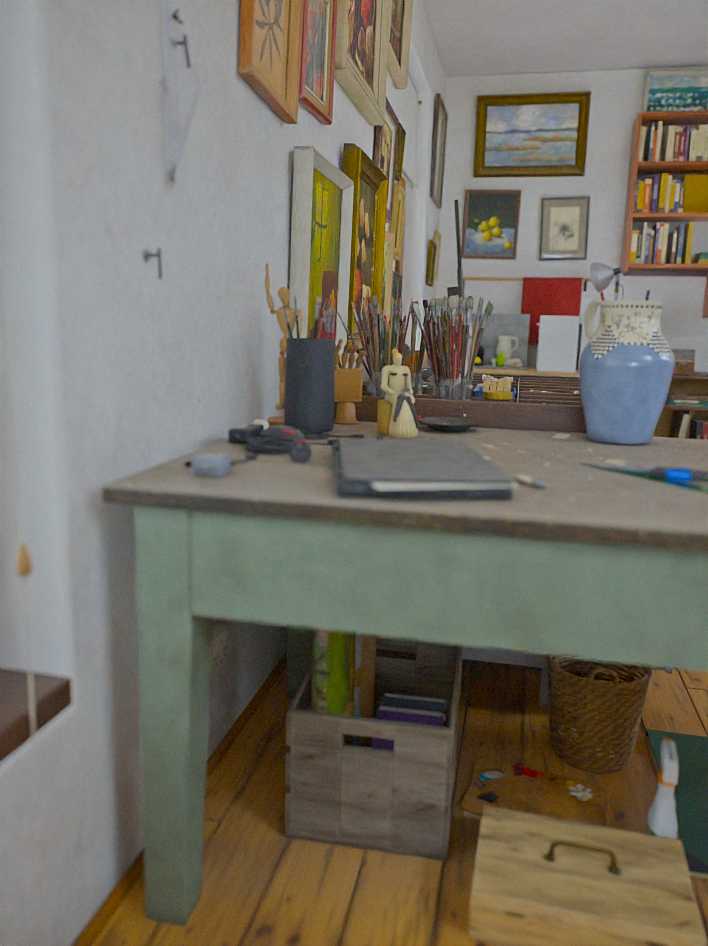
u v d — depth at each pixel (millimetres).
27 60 997
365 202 2845
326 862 1444
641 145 4937
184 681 1195
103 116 1147
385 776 1445
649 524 988
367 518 1062
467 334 1953
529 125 5248
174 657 1191
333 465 1343
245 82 1698
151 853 1268
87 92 1101
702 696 2146
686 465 1438
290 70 1932
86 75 1096
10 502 1123
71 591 1144
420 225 4780
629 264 5057
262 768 1742
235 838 1503
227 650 1694
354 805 1468
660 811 1441
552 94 5146
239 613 1154
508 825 1424
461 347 2037
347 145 2534
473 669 2278
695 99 5019
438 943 1260
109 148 1169
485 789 1668
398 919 1310
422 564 1078
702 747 1840
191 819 1261
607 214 5272
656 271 5250
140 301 1297
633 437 1668
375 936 1272
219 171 1587
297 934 1272
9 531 1132
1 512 1129
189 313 1492
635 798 1666
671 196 4941
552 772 1757
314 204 2174
